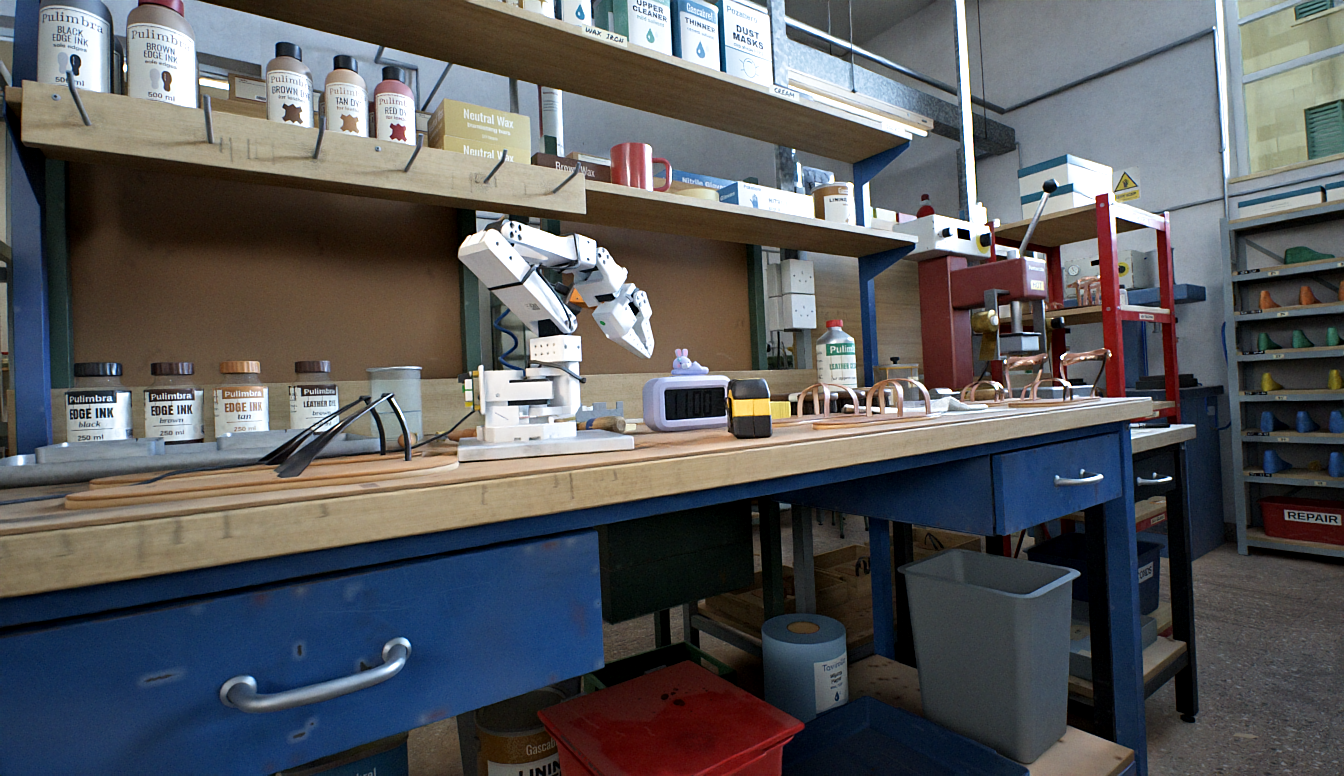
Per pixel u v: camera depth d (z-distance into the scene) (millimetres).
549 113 1391
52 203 880
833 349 1447
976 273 1755
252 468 545
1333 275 3029
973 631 1265
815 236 1511
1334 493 3047
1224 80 3379
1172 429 1592
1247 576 2800
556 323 698
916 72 3699
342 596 454
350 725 454
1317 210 2860
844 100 3276
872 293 1781
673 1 1280
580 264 732
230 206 1026
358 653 459
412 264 1188
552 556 549
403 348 1174
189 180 996
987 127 4061
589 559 569
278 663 430
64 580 345
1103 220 1916
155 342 964
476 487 480
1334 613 2326
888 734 1328
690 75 1247
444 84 3492
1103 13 3807
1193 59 3454
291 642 435
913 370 1572
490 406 669
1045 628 1230
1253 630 2227
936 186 4763
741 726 825
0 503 418
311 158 829
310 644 441
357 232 1135
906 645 1808
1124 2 3714
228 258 1022
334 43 3179
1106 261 1913
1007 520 984
